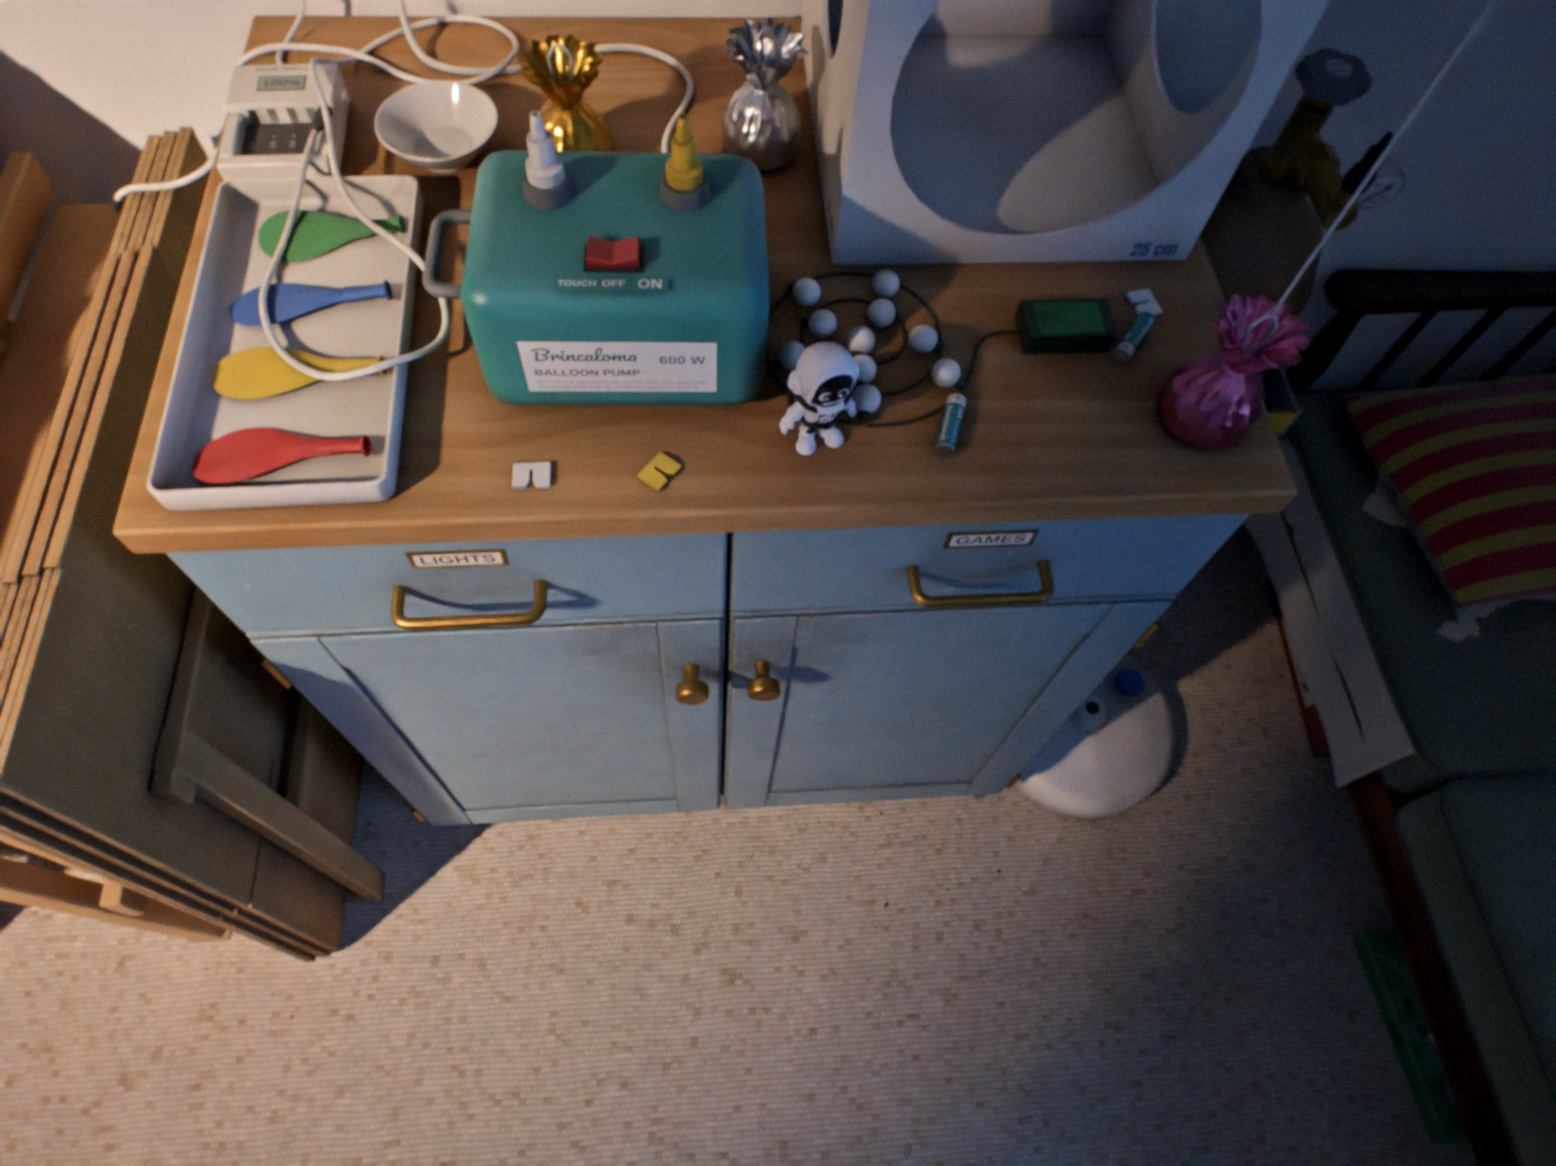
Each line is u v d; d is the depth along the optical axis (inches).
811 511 27.57
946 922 56.79
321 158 31.42
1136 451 28.95
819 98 33.17
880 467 28.24
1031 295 31.64
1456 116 44.22
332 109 32.53
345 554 28.65
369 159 33.06
